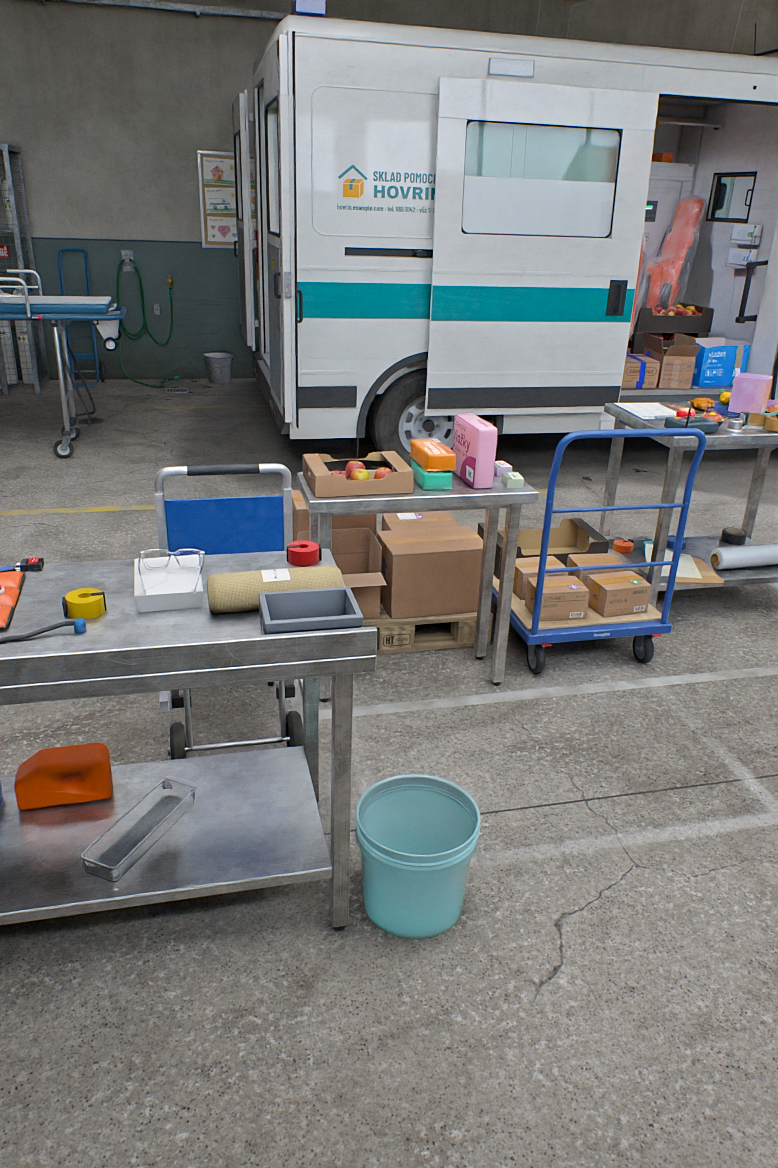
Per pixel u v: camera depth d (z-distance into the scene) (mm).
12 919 1875
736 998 1972
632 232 5079
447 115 4614
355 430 5281
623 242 5088
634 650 3461
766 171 5856
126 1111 1678
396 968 2014
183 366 8237
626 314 5265
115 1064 1768
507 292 5037
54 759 2157
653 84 4890
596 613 3343
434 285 4922
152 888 1945
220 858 2040
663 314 6264
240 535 2486
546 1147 1644
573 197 4943
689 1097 1747
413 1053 1815
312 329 4948
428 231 4886
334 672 1751
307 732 2419
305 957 2034
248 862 2032
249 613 1914
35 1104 1684
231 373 8368
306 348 4984
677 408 3789
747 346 5929
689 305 6497
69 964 1991
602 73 4809
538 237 4960
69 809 2182
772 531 4895
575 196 4944
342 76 4505
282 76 3860
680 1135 1675
